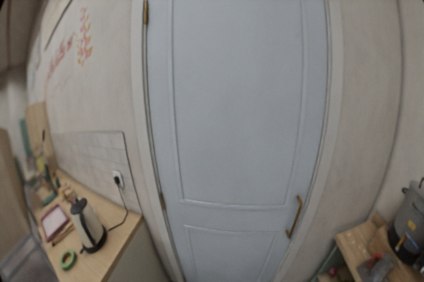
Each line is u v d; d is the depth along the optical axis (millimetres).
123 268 454
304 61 353
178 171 553
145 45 421
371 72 266
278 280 704
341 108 359
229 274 756
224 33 381
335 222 509
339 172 430
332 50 302
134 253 566
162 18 388
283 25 336
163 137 524
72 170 822
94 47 446
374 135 332
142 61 434
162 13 382
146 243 698
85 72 496
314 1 274
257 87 415
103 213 628
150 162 551
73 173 832
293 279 714
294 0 296
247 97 430
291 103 407
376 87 272
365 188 415
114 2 368
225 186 541
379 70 241
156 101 485
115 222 597
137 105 484
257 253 646
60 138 752
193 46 408
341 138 390
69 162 802
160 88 468
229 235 625
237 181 526
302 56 352
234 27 370
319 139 419
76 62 487
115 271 396
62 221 427
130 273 496
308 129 418
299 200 474
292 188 496
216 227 621
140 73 444
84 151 669
